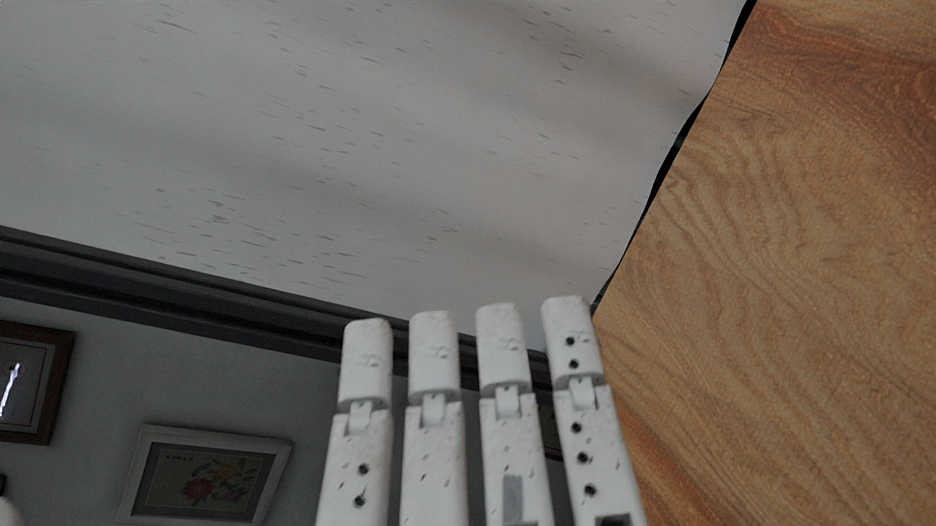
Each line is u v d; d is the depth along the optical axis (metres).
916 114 0.438
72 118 0.514
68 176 0.535
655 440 0.580
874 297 0.433
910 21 0.459
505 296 0.685
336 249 0.618
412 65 0.565
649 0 0.586
